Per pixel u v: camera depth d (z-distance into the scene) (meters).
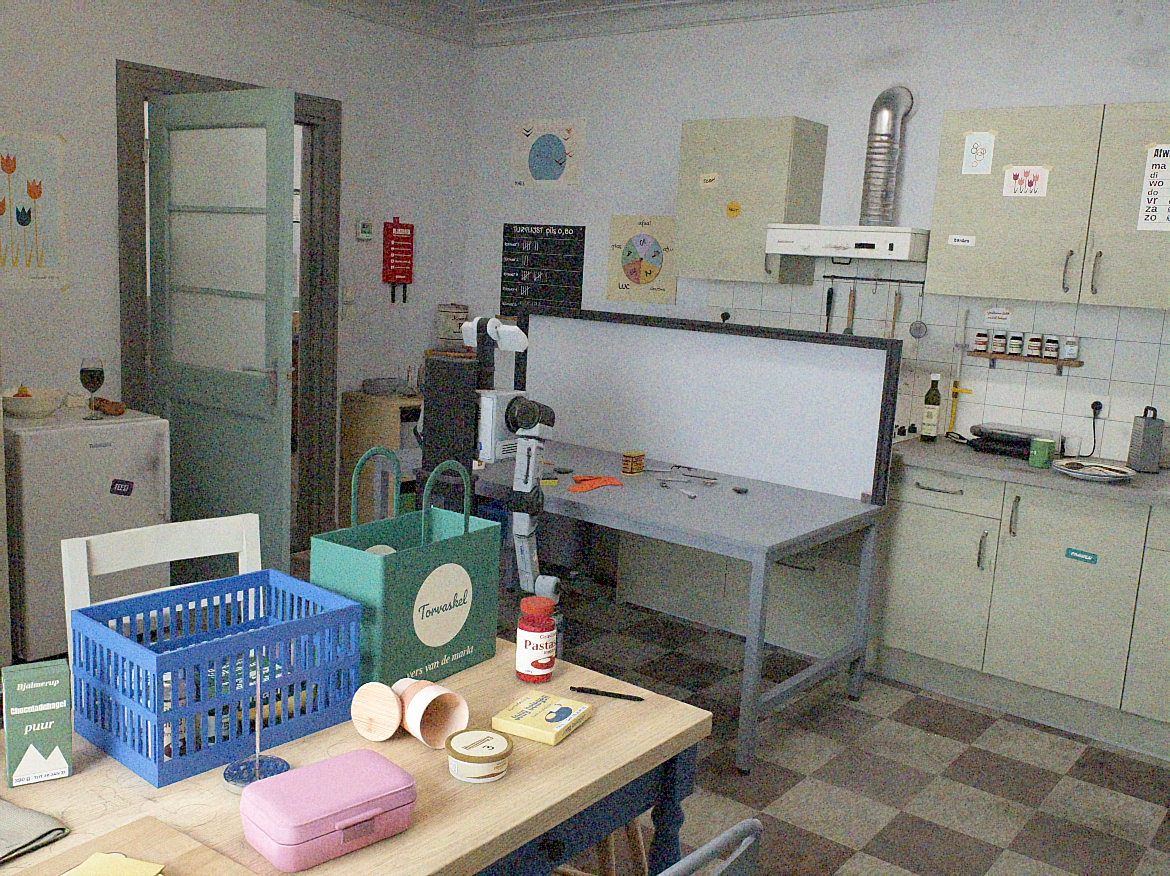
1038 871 2.872
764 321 4.919
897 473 4.009
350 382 5.527
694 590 4.625
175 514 4.655
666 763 1.891
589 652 4.278
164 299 4.525
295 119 5.033
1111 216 3.695
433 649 1.965
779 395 4.058
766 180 4.488
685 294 5.176
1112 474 3.676
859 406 3.863
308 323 5.319
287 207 4.018
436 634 1.966
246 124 4.096
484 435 3.263
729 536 3.265
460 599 2.010
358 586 1.856
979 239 3.976
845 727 3.710
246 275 4.214
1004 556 3.795
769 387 4.081
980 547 3.800
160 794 1.533
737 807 3.122
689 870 1.379
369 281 5.526
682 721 1.875
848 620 4.192
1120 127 3.651
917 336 4.415
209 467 4.472
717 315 5.069
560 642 3.359
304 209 5.268
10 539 3.757
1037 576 3.732
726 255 4.641
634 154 5.277
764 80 4.807
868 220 4.374
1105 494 3.534
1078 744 3.679
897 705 3.924
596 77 5.372
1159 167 3.589
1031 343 4.152
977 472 3.786
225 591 1.879
